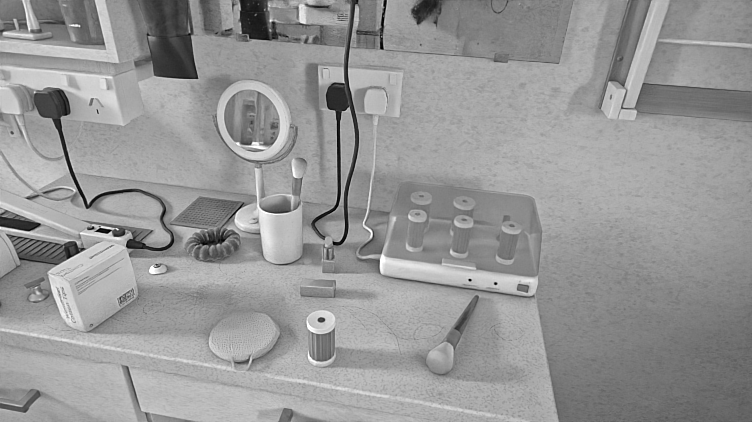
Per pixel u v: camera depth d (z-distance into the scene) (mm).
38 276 717
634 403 1064
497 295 723
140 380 636
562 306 975
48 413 714
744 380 982
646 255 888
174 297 688
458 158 861
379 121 854
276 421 627
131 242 759
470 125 829
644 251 884
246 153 805
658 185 821
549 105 789
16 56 728
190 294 695
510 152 839
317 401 593
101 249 639
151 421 713
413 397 553
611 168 821
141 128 950
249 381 582
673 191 821
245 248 804
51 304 664
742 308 905
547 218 887
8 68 726
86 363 639
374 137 815
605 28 721
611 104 716
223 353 587
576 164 829
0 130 1013
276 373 575
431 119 836
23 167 1051
